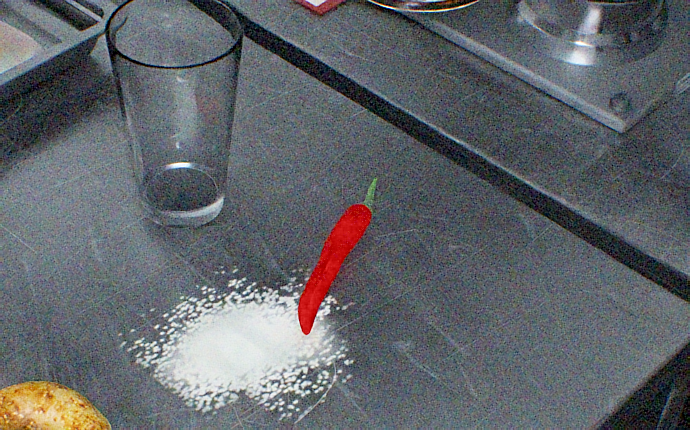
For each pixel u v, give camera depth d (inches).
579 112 40.51
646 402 34.07
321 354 33.27
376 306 34.50
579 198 37.71
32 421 30.10
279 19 43.58
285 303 34.48
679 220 37.16
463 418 31.94
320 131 39.52
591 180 38.28
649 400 34.19
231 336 33.59
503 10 43.46
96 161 38.28
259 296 34.64
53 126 39.35
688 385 40.87
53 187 37.43
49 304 34.23
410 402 32.25
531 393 32.55
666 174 38.56
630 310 34.64
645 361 33.40
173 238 36.09
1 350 33.08
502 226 36.79
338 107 40.36
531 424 31.87
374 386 32.58
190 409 31.91
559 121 40.17
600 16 40.52
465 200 37.52
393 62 42.07
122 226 36.38
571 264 35.80
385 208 37.19
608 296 34.98
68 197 37.15
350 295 34.75
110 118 39.69
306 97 40.67
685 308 34.75
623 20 40.70
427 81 41.41
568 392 32.61
